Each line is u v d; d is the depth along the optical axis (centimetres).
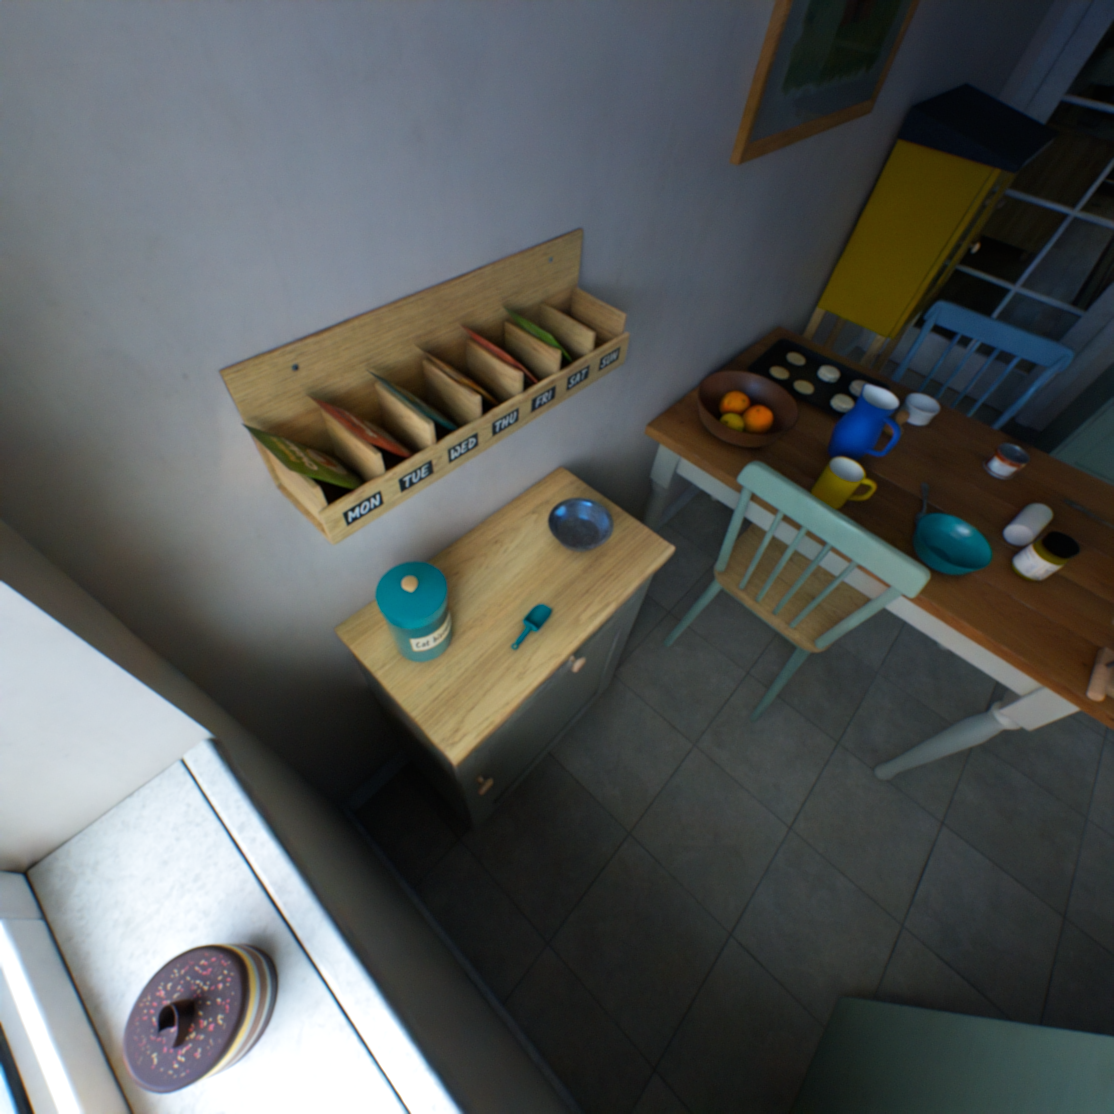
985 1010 130.8
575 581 100.2
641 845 146.9
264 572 71.8
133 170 39.1
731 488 132.1
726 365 159.9
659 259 100.2
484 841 144.3
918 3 113.7
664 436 137.9
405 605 77.2
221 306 48.8
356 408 66.0
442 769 104.0
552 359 74.2
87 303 41.6
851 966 134.0
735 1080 119.6
